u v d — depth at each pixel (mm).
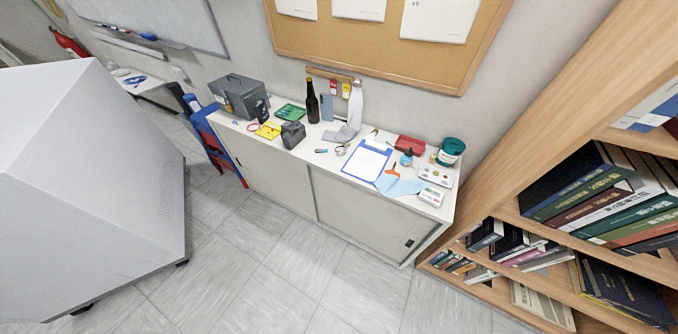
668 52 285
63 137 704
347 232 1219
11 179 528
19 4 1955
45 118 672
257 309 1058
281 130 838
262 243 1297
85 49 2266
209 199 1519
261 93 988
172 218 1145
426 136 875
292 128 821
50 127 673
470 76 631
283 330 1001
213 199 1520
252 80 985
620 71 350
